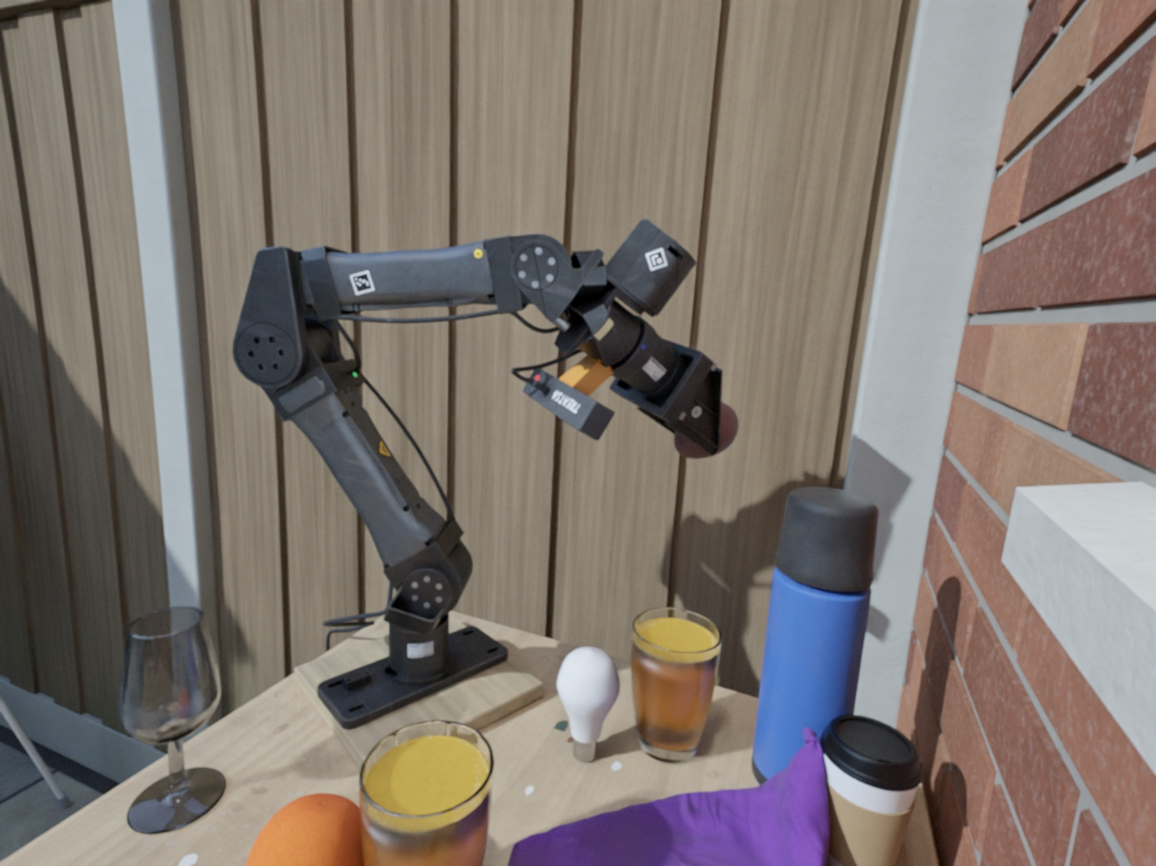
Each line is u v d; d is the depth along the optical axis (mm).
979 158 659
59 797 1516
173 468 1286
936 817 548
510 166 904
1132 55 355
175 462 1280
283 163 1088
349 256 541
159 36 1121
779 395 803
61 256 1360
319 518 1179
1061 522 246
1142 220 307
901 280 704
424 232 981
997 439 498
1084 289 367
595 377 564
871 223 740
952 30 652
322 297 541
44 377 1462
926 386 711
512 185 907
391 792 372
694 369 568
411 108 955
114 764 1602
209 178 1164
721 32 773
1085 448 343
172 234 1179
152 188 1174
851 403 780
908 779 421
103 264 1326
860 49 709
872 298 735
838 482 801
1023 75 603
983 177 660
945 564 623
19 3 1248
